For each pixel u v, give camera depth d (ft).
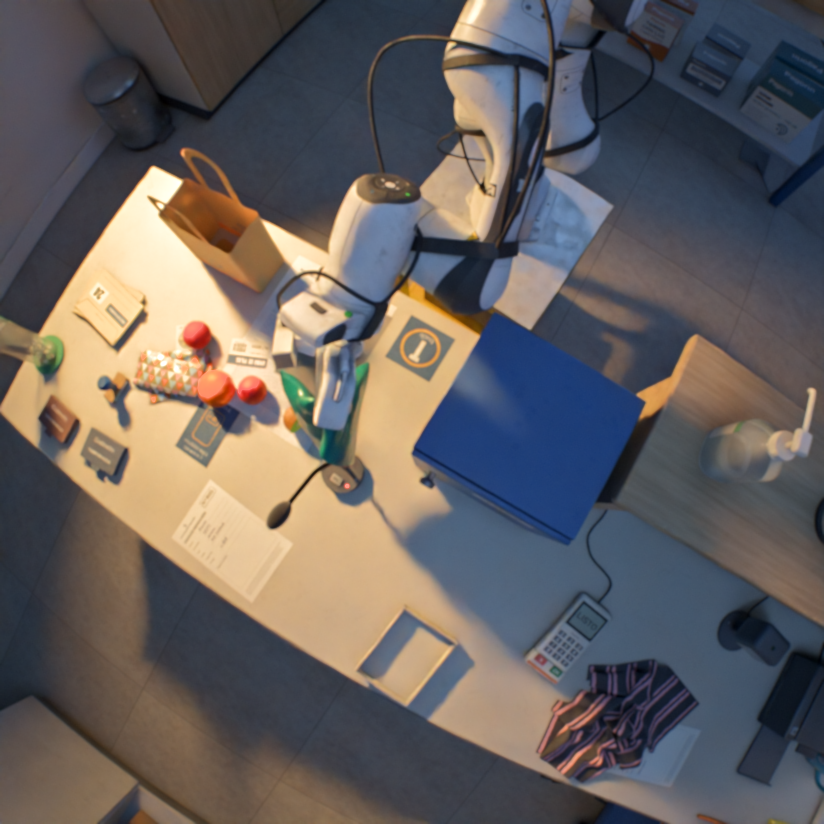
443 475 2.446
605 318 5.940
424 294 5.107
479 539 3.204
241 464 3.292
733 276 6.008
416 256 1.890
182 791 5.158
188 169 6.339
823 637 3.030
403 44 6.600
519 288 3.657
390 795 5.161
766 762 2.873
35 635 5.456
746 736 2.941
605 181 6.211
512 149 1.613
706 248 6.066
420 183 6.225
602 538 3.190
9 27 4.292
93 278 3.468
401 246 1.792
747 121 5.578
